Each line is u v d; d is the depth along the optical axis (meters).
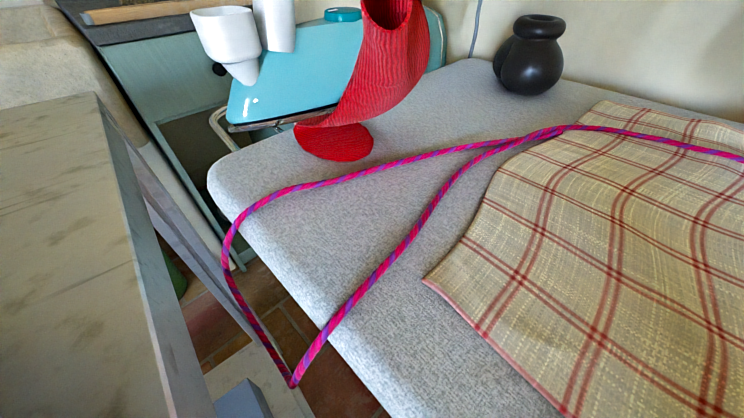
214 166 0.203
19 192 0.204
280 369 0.163
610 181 0.184
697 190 0.179
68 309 0.140
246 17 0.217
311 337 0.968
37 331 0.132
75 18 0.595
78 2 0.744
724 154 0.199
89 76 0.572
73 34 0.557
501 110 0.264
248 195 0.178
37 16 0.778
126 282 0.151
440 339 0.114
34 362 0.122
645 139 0.223
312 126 0.199
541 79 0.260
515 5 0.389
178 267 1.176
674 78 0.317
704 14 0.280
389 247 0.148
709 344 0.109
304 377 0.880
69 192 0.204
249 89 0.256
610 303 0.124
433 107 0.269
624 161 0.202
